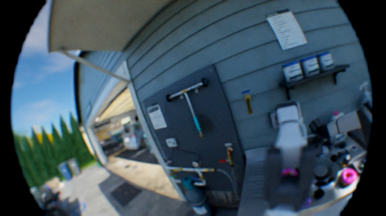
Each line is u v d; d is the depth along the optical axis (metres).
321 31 0.309
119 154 5.553
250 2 0.497
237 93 0.742
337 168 0.204
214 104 0.818
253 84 0.676
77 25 0.449
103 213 1.194
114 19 0.663
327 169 0.255
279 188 0.129
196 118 0.868
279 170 0.133
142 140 5.056
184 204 1.359
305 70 0.405
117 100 2.881
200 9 0.672
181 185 1.327
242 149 0.822
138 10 0.706
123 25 0.800
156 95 1.063
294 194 0.103
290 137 0.157
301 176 0.102
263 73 0.628
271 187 0.136
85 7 0.360
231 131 0.807
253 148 0.776
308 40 0.395
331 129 0.207
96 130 5.640
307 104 0.515
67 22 0.346
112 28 0.754
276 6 0.423
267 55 0.579
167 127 1.101
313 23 0.322
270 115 0.657
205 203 0.970
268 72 0.610
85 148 5.389
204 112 0.871
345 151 0.216
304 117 0.538
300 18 0.367
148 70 1.074
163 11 0.820
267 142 0.714
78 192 1.885
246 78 0.692
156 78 1.050
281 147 0.149
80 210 1.117
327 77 0.385
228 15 0.604
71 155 4.333
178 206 1.341
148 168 2.970
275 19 0.462
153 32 0.933
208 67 0.766
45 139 2.962
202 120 0.897
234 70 0.711
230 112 0.783
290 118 0.206
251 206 0.388
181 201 1.440
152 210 1.326
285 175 0.144
